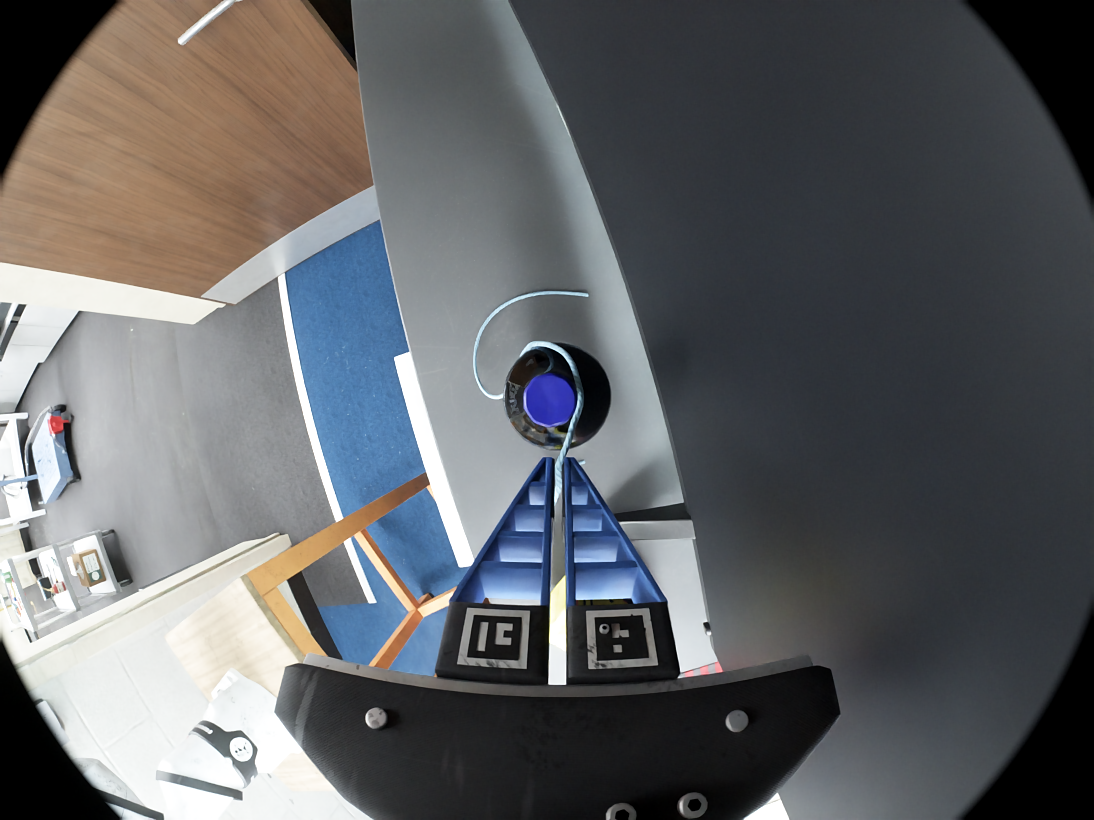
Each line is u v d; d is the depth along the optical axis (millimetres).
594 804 54
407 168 334
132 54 253
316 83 582
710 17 54
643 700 75
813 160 51
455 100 326
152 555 1537
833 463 76
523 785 58
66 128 261
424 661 1369
